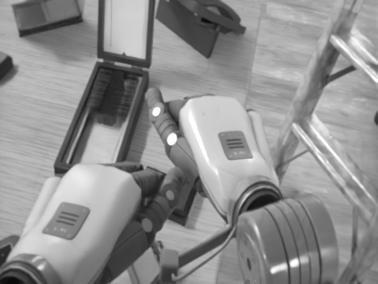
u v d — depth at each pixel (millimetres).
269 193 573
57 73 1051
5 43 1099
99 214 524
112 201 537
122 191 548
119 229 529
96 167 573
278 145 1752
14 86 1022
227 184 598
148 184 595
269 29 2525
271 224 502
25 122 966
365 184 1569
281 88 2275
